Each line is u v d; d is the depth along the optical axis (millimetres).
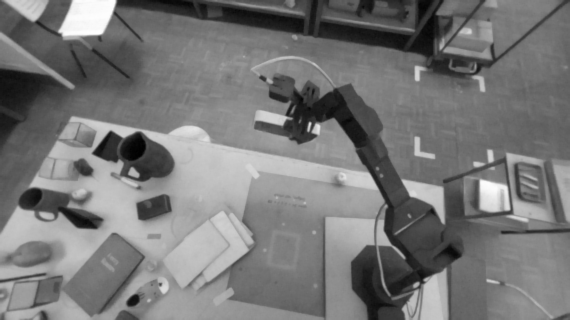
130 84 1924
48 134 1756
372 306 703
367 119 403
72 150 897
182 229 798
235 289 735
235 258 748
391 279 636
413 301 716
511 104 1891
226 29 2152
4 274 744
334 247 769
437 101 1894
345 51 2072
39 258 719
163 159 788
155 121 1804
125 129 931
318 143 1751
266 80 424
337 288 727
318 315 712
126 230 795
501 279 1437
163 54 2040
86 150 897
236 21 2189
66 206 818
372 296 712
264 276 748
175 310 714
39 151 1707
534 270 1456
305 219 813
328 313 703
